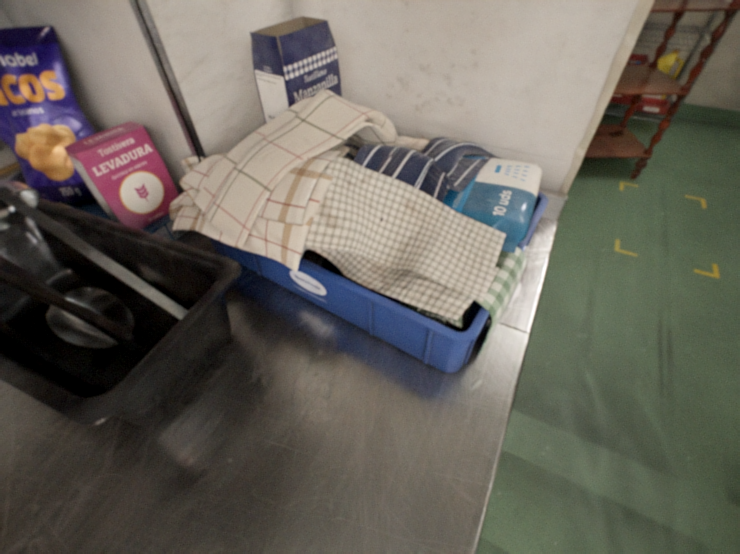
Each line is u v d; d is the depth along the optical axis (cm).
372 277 38.1
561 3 40.1
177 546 28.3
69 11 41.2
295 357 39.5
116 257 42.6
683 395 130.0
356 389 36.8
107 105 50.0
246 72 50.7
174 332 30.0
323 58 46.4
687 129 267.4
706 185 218.2
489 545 101.8
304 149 36.1
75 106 47.7
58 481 31.7
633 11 37.9
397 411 35.2
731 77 254.2
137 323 43.0
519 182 41.9
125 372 38.6
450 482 30.9
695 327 149.5
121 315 42.2
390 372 38.0
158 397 32.0
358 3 49.6
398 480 31.1
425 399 35.9
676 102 190.5
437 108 54.2
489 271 35.7
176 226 44.6
